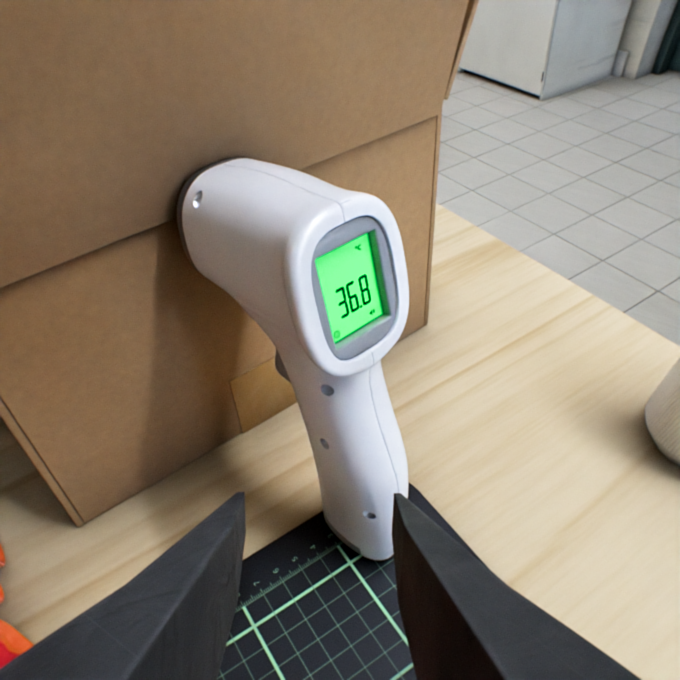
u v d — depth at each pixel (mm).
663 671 226
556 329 372
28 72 158
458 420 324
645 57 2929
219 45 187
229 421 315
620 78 3017
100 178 195
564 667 68
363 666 232
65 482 269
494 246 445
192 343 271
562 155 2428
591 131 2578
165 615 78
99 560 277
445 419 325
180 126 200
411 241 327
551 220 2069
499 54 2937
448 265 431
